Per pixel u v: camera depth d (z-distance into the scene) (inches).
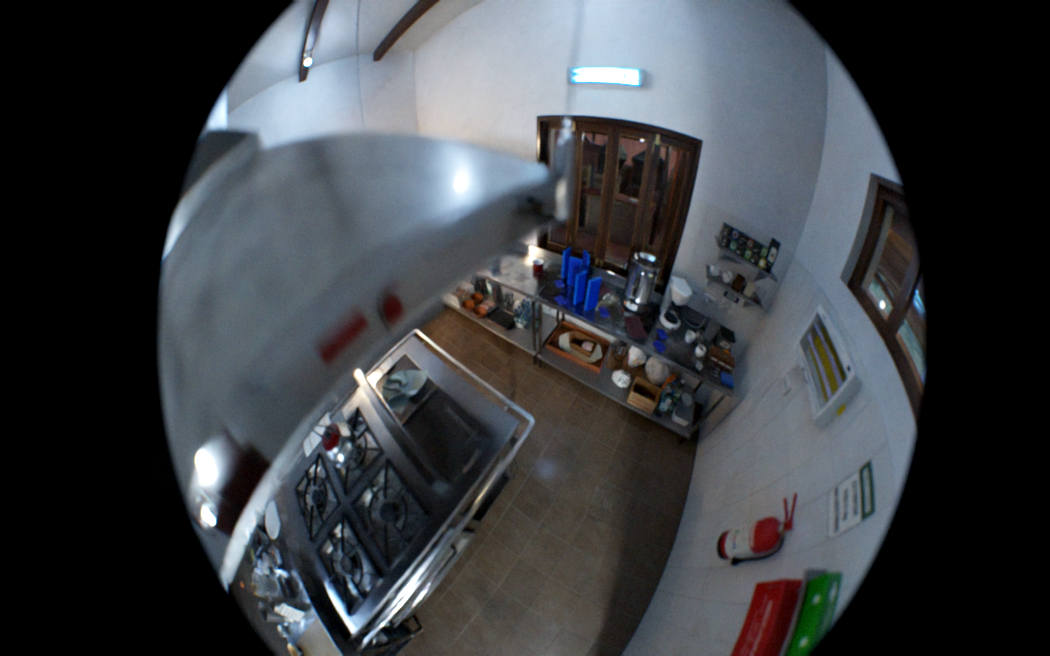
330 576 16.26
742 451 40.95
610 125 51.51
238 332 2.91
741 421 47.64
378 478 35.30
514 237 15.41
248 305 3.45
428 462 38.53
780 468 23.35
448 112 72.21
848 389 9.54
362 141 9.09
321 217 6.51
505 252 15.07
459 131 76.82
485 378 96.65
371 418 43.95
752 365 51.28
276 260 4.71
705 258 56.16
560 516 60.78
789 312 35.03
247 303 3.42
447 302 119.77
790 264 35.86
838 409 11.62
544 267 88.68
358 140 8.95
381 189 8.75
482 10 32.30
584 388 93.73
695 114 34.07
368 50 31.48
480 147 14.33
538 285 79.98
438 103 70.65
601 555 51.36
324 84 26.92
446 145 12.53
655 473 68.08
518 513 61.34
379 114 62.08
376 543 25.81
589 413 85.97
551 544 54.67
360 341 7.91
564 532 57.22
